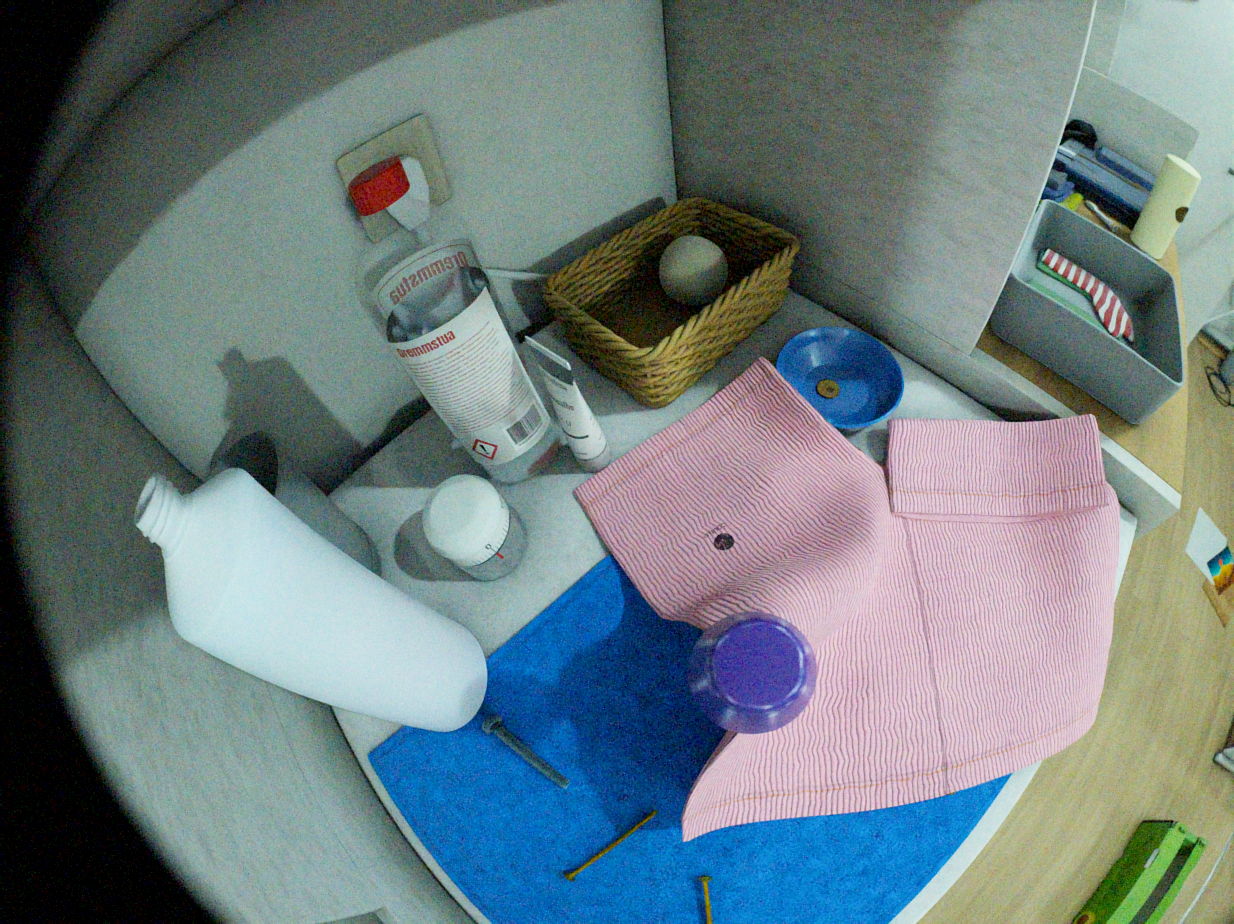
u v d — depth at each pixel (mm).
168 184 110
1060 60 177
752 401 368
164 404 163
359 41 183
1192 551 995
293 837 74
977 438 340
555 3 277
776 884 160
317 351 287
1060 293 430
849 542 267
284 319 248
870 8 238
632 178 465
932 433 343
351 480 334
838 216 387
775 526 300
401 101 240
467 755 203
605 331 336
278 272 227
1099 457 282
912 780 193
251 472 215
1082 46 160
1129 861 382
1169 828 362
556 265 456
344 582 146
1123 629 897
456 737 210
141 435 138
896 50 250
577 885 154
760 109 366
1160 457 297
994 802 181
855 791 195
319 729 182
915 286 374
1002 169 255
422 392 245
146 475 131
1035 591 266
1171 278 364
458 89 270
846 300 444
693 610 225
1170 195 432
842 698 231
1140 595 949
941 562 291
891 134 300
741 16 308
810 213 408
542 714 229
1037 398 343
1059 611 250
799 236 436
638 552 296
